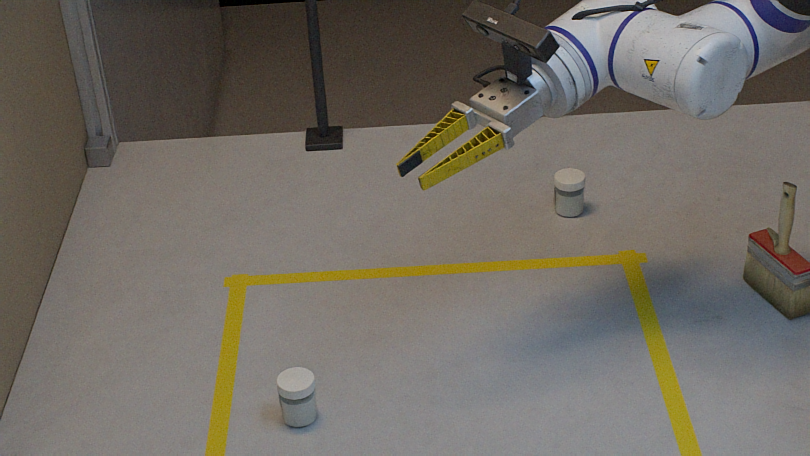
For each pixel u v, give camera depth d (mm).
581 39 1494
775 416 1515
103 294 1795
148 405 1593
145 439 1542
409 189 1982
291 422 1540
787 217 1625
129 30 2670
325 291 1772
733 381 1570
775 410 1523
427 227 1891
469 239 1859
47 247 1838
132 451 1526
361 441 1518
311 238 1884
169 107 3077
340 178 2020
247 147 2119
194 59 3499
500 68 1546
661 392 1561
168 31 3126
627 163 2010
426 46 4091
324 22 4287
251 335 1699
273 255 1852
